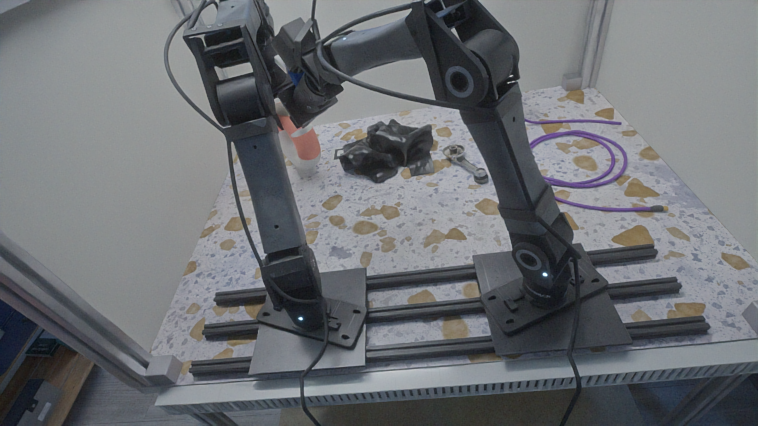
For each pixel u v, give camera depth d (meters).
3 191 0.487
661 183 0.769
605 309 0.576
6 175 0.494
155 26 0.848
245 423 1.423
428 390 0.588
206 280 0.808
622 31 0.898
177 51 0.921
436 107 1.144
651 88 0.821
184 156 0.895
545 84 1.101
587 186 0.793
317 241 0.831
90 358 0.581
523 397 1.107
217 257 0.852
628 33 0.875
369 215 0.860
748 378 1.224
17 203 0.503
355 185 0.946
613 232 0.706
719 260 0.626
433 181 0.903
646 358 0.543
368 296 0.704
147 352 0.645
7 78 0.510
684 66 0.714
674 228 0.687
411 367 0.595
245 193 1.008
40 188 0.538
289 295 0.608
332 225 0.858
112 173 0.673
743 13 0.574
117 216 0.671
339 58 0.560
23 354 1.681
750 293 0.577
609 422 1.022
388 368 0.600
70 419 1.560
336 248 0.806
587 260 0.643
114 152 0.683
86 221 0.607
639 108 0.874
